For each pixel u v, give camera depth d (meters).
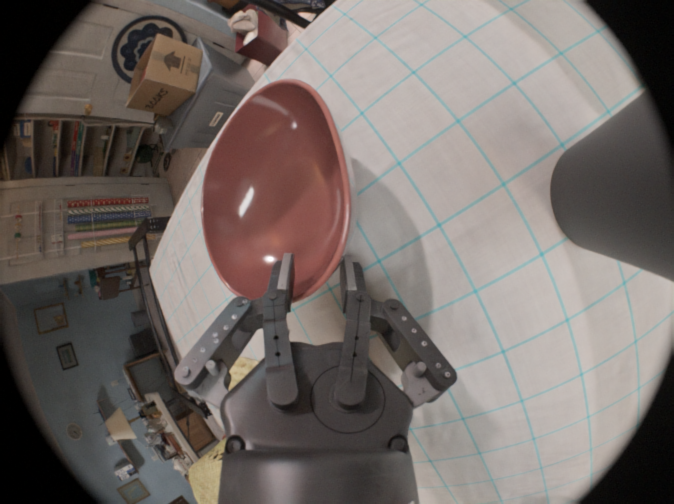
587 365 0.109
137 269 1.264
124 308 2.966
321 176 0.193
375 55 0.164
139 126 1.604
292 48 0.204
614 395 0.091
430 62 0.145
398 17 0.147
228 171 0.208
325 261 0.183
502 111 0.127
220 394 0.089
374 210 0.186
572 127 0.103
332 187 0.188
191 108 1.036
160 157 2.159
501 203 0.139
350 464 0.050
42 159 1.177
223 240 0.218
